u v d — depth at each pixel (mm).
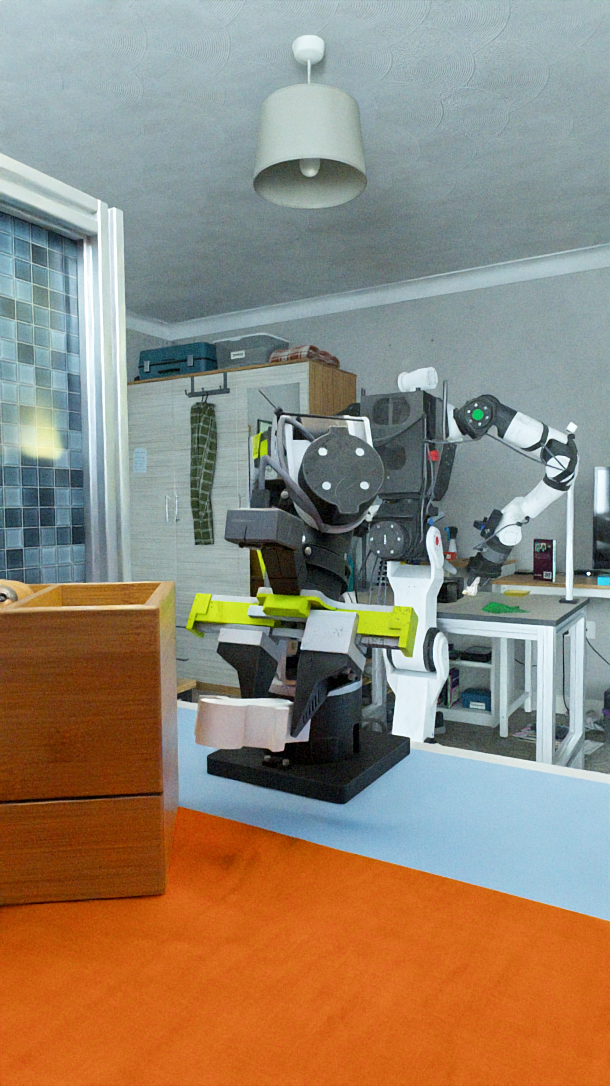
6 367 777
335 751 627
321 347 4334
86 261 850
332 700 623
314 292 4149
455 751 706
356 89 2134
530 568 3766
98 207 833
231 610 580
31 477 807
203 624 588
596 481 3143
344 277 3883
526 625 2233
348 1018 334
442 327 3939
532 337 3697
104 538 857
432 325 3968
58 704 427
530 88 2138
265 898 437
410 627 518
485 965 371
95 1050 316
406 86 2121
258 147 1894
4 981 362
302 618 541
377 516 2131
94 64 2002
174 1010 340
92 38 1891
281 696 628
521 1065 305
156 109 2231
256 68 2027
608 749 3163
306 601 535
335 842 511
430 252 3513
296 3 1767
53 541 835
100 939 397
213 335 4745
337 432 535
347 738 634
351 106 1858
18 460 792
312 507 516
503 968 369
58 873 432
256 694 539
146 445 4320
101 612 426
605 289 3507
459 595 2686
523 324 3716
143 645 430
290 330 4439
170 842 489
